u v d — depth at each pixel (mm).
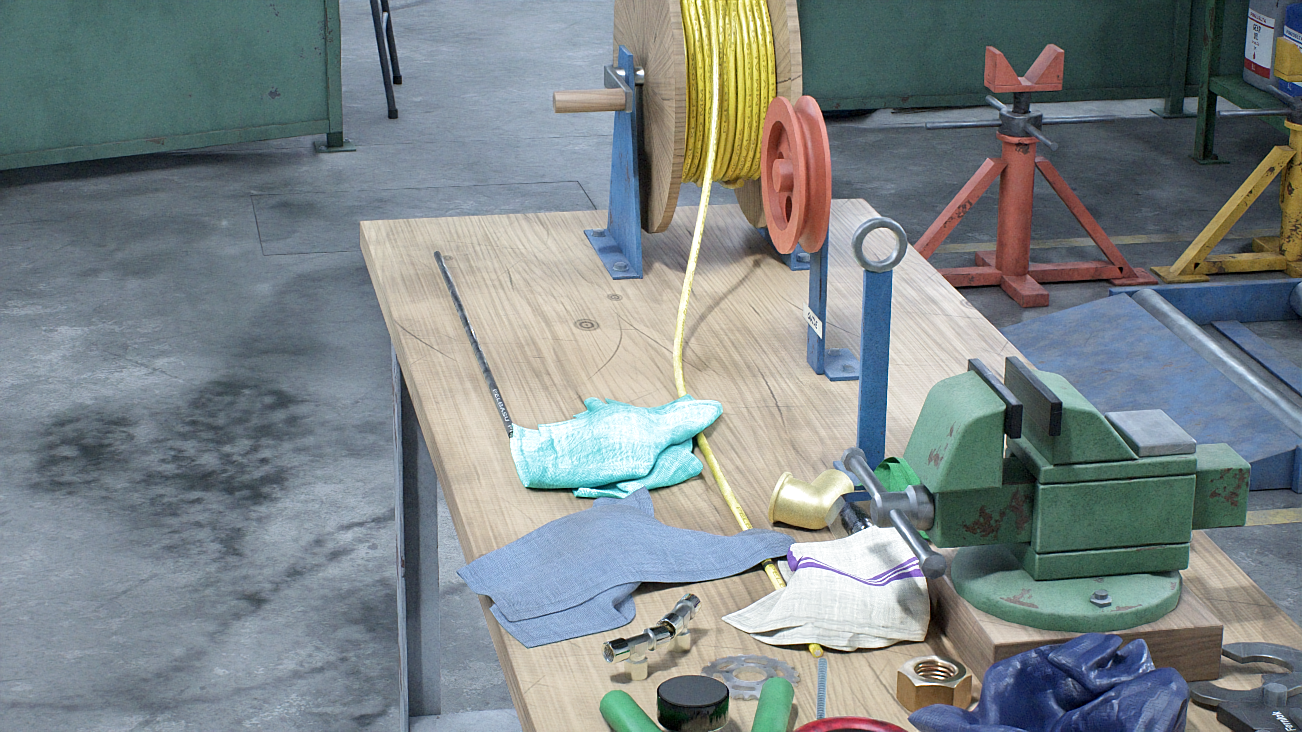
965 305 2701
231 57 6377
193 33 6312
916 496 1868
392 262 2821
